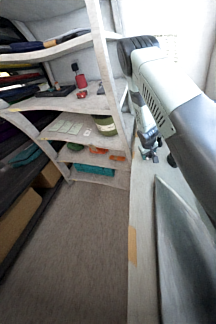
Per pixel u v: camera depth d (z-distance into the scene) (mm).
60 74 901
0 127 771
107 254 773
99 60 336
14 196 760
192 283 172
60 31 718
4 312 811
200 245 183
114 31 663
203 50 595
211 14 519
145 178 394
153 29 612
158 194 210
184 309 166
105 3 584
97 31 296
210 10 514
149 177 395
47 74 879
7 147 721
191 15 530
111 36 410
